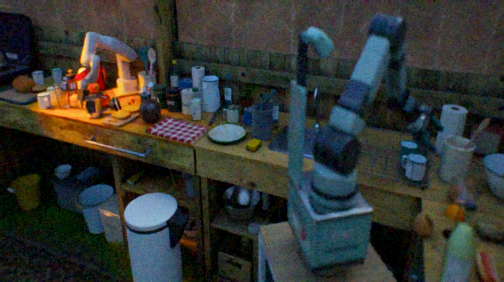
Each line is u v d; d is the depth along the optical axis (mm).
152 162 2226
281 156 1937
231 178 2020
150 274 2069
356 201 1169
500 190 1579
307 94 2382
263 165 1906
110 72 3029
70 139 2471
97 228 2864
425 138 1414
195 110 2323
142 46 2811
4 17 3261
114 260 2637
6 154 3174
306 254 1198
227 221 2289
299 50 1124
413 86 2106
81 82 2442
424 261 1280
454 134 1855
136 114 2403
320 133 1139
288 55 2351
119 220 2643
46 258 2660
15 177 3293
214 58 2584
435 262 1275
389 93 1387
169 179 2546
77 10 3011
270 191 1939
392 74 1302
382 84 2144
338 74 2258
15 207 3196
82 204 2759
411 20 2029
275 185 1914
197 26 2596
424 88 2084
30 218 2986
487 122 1661
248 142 2083
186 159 2107
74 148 3525
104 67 3037
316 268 1170
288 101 2453
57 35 3144
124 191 2475
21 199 3101
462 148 1746
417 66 2094
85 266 2588
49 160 3715
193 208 2271
